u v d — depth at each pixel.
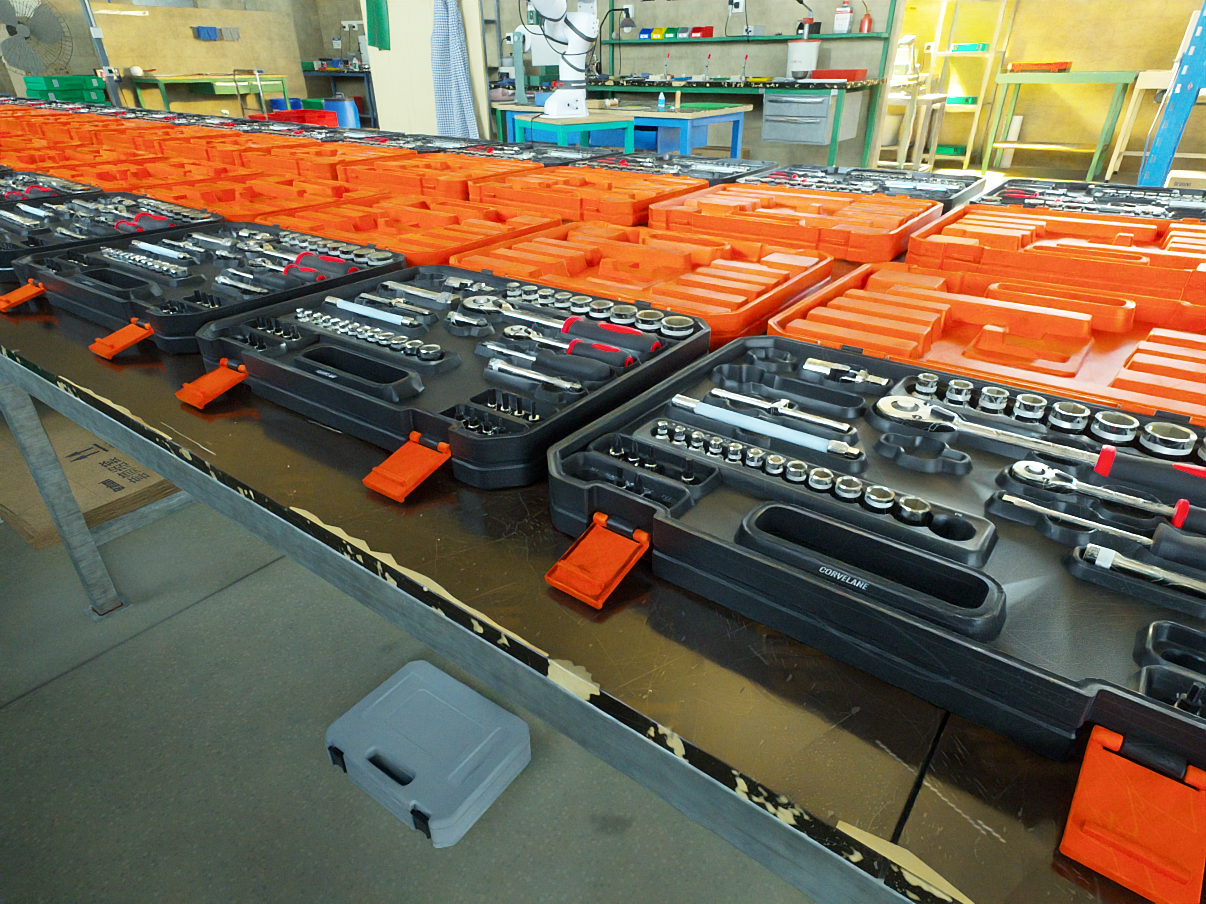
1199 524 0.423
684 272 0.993
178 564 1.686
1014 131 6.868
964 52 6.588
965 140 7.259
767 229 1.170
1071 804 0.303
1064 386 0.601
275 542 0.564
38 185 1.576
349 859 1.066
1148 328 0.776
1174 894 0.273
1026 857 0.294
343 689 1.348
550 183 1.590
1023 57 6.740
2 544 1.765
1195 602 0.370
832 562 0.390
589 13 2.993
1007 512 0.448
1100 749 0.314
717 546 0.406
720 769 0.336
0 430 2.187
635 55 6.042
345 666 1.398
